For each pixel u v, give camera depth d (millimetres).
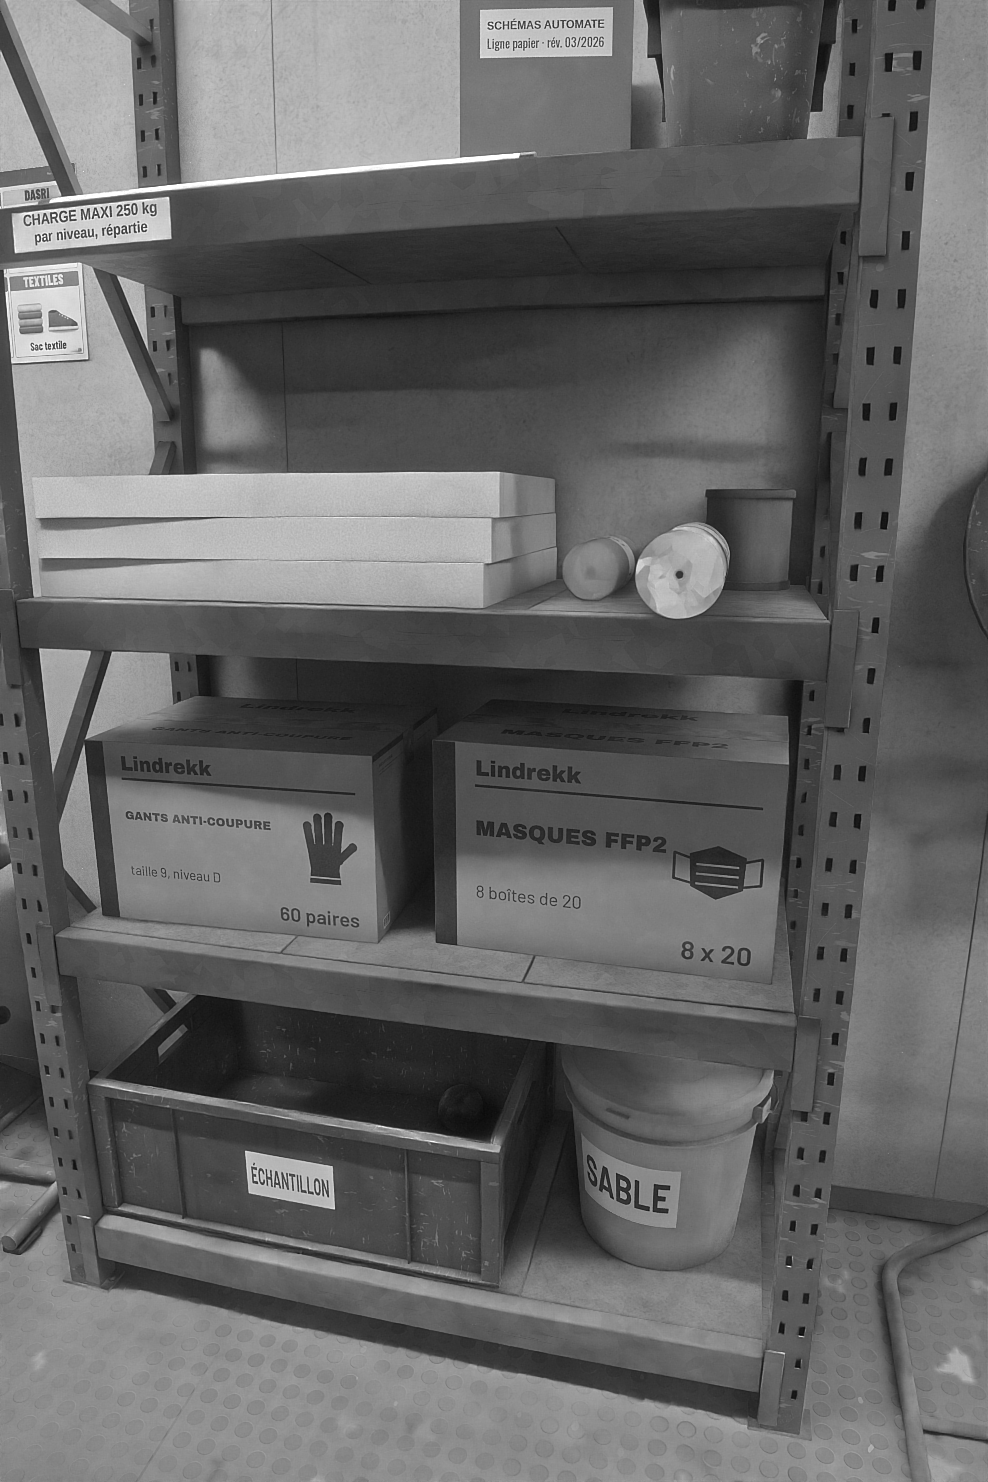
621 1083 1295
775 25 911
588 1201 1359
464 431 1447
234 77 1403
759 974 1153
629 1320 1233
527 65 1214
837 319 1290
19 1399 1234
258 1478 1138
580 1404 1243
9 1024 1935
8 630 1183
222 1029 1703
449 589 1066
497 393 1422
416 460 1474
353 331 1451
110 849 1310
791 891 1449
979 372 1267
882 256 872
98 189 1492
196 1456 1164
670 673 1008
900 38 827
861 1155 1564
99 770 1284
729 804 1116
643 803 1143
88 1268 1411
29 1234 1510
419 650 1066
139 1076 1459
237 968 1222
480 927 1239
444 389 1439
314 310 1428
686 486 1390
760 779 1100
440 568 1063
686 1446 1182
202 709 1461
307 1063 1727
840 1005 1046
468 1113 1546
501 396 1422
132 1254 1386
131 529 1144
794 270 1266
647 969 1191
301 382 1488
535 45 1208
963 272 1244
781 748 1157
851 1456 1164
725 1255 1341
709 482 1382
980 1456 1157
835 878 1016
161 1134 1368
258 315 1450
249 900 1284
